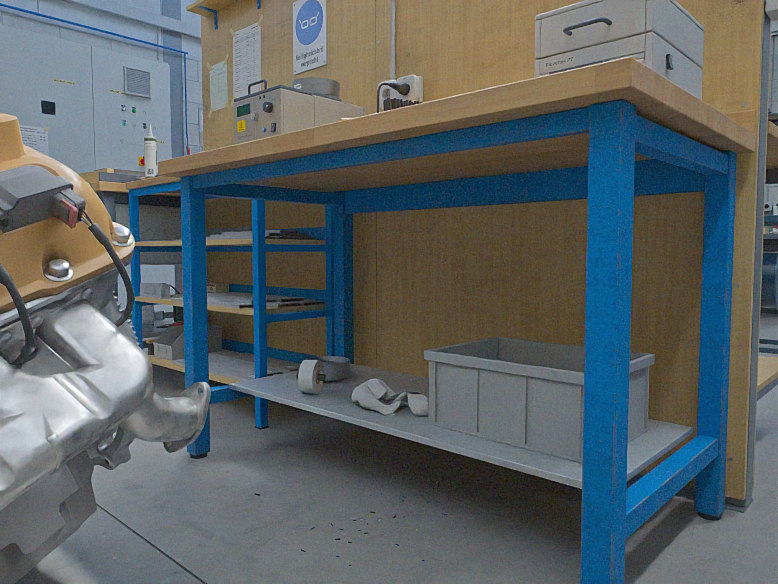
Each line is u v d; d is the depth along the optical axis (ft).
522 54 5.490
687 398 4.654
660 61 3.178
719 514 4.288
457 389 4.210
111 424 2.495
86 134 14.188
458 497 4.726
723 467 4.315
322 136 3.889
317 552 3.865
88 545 3.961
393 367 6.796
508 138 3.168
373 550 3.890
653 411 4.836
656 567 3.676
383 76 6.688
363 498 4.709
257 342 6.507
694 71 3.604
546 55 3.494
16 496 2.170
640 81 2.602
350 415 4.658
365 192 6.600
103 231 2.726
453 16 5.998
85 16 15.965
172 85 17.809
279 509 4.510
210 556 3.816
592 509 2.909
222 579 3.548
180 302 7.655
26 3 14.940
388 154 3.764
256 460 5.569
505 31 5.600
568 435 3.645
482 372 4.057
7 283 2.141
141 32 17.083
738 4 4.291
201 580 3.550
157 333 9.136
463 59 5.940
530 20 5.419
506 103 2.943
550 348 4.710
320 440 6.156
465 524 4.259
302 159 4.347
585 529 2.939
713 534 4.103
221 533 4.128
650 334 4.823
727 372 4.285
